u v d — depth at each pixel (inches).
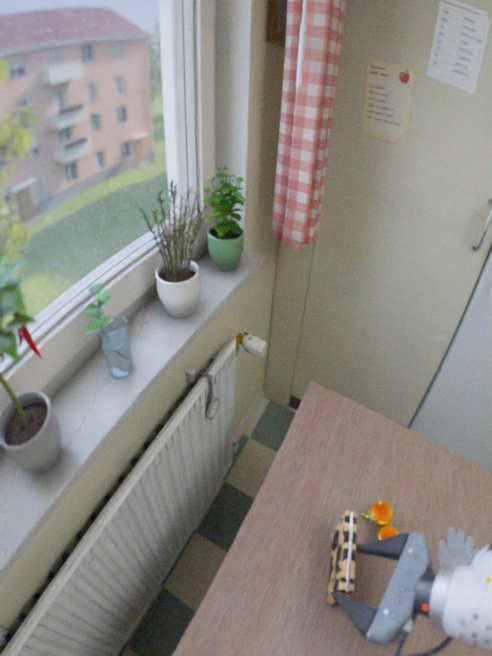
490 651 16.15
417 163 31.18
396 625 13.20
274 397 68.58
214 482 47.95
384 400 53.38
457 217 31.76
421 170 31.36
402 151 31.40
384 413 54.86
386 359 48.91
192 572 47.80
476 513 23.21
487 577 10.76
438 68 23.65
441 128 27.29
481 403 41.41
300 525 23.48
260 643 18.34
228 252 32.44
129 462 30.94
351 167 36.01
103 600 27.32
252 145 31.55
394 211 36.13
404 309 42.71
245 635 18.67
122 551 28.72
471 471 25.85
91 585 24.87
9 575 19.30
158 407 32.85
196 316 29.58
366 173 35.41
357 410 30.38
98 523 23.81
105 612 28.96
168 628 42.28
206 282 33.21
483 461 46.08
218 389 37.69
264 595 20.32
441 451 27.35
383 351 48.47
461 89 23.55
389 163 33.10
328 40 22.04
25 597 21.38
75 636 24.20
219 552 49.97
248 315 47.43
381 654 17.40
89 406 22.90
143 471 27.53
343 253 43.48
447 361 41.75
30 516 17.36
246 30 23.11
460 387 42.42
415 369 46.72
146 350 26.68
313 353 56.63
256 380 62.34
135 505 27.88
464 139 26.42
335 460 26.98
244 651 18.03
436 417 47.71
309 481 25.78
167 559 40.83
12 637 19.20
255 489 57.07
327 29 20.55
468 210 30.47
